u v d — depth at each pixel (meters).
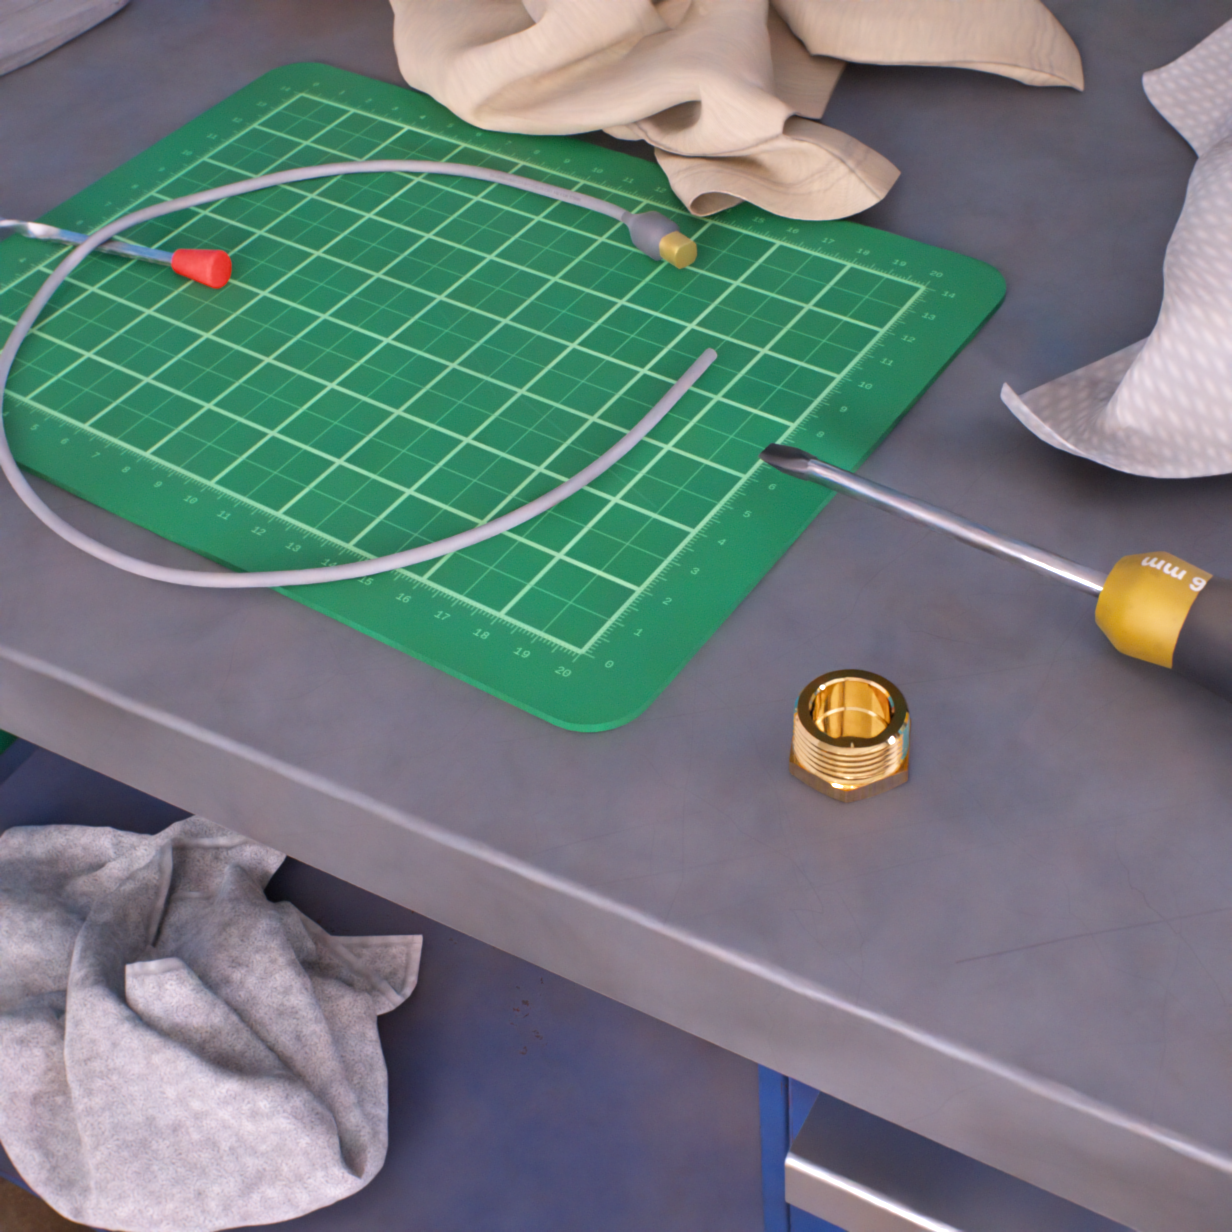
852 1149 0.437
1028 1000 0.356
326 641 0.442
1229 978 0.357
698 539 0.456
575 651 0.430
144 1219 1.055
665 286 0.537
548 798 0.401
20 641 0.449
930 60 0.607
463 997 1.182
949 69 0.627
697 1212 1.064
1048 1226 0.420
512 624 0.438
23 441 0.503
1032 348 0.509
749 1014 0.380
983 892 0.375
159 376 0.521
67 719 0.454
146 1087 1.081
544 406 0.499
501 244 0.559
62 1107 1.114
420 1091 1.134
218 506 0.477
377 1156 1.072
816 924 0.372
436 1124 1.116
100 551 0.466
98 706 0.439
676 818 0.395
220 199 0.590
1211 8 0.646
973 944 0.366
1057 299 0.525
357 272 0.553
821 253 0.545
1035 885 0.376
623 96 0.575
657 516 0.463
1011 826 0.387
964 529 0.433
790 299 0.528
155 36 0.684
